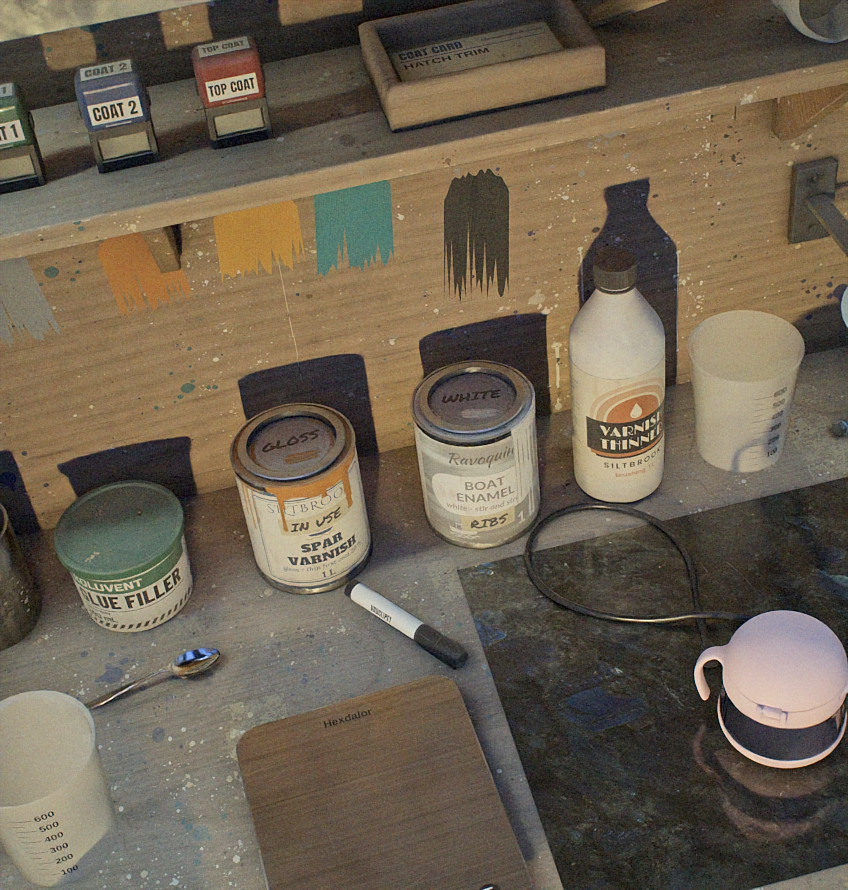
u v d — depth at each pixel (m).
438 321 1.407
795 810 1.147
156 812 1.205
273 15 1.181
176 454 1.438
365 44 1.142
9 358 1.327
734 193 1.390
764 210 1.410
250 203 1.080
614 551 1.364
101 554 1.308
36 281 1.283
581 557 1.363
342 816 1.163
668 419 1.490
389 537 1.407
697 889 1.106
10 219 1.068
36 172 1.089
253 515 1.320
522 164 1.319
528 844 1.149
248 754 1.216
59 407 1.372
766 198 1.402
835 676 1.121
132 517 1.339
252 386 1.407
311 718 1.236
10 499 1.427
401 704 1.238
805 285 1.480
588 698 1.245
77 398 1.371
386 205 1.313
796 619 1.151
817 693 1.114
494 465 1.318
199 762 1.237
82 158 1.121
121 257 1.287
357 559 1.366
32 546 1.446
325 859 1.136
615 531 1.384
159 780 1.228
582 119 1.098
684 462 1.442
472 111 1.105
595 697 1.245
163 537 1.316
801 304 1.495
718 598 1.311
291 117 1.135
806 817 1.142
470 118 1.108
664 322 1.470
